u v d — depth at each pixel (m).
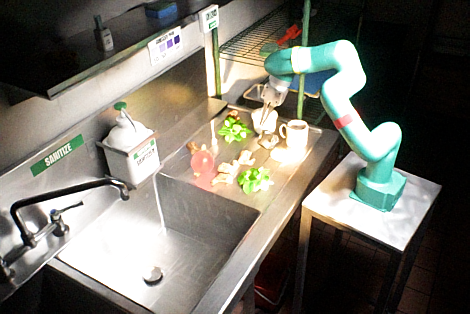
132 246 1.559
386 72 2.963
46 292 1.239
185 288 1.468
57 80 0.988
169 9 1.340
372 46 2.898
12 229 1.211
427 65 3.008
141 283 1.491
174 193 1.550
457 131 3.215
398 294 1.770
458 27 3.104
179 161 1.600
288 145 1.654
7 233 1.200
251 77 2.378
